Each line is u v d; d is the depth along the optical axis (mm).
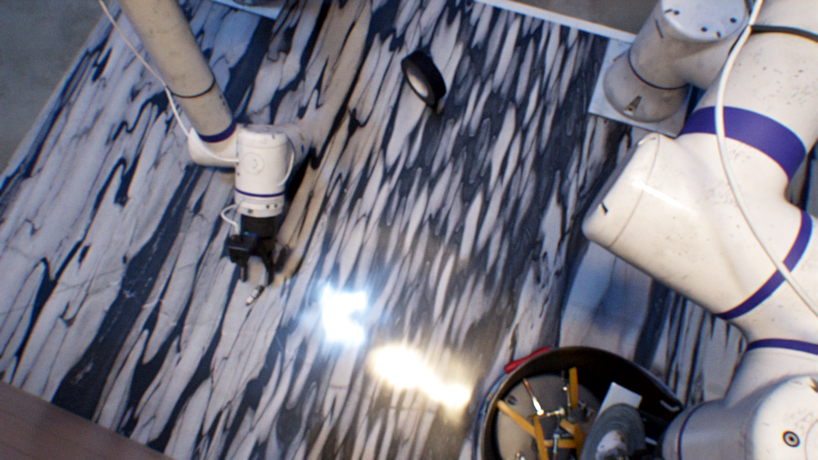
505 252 1119
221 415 1047
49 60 2331
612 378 916
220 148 1068
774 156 351
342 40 1303
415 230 1144
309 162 1206
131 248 1164
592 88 1228
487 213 1148
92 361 1092
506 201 1154
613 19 2250
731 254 341
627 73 1122
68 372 1088
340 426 1030
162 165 1223
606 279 1091
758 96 359
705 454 351
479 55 1271
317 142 1221
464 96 1238
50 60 2331
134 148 1240
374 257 1130
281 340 1086
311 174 1197
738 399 339
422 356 1062
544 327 1068
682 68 997
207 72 929
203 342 1093
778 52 363
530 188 1160
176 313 1114
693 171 353
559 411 999
